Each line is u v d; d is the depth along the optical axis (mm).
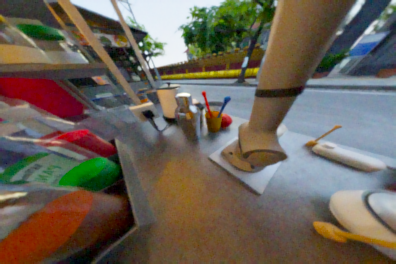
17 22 274
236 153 234
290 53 74
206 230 153
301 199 178
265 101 111
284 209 168
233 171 226
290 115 1853
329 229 130
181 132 413
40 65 195
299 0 58
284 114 118
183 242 145
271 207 171
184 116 243
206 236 148
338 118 1620
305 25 62
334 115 1716
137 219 136
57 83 577
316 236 139
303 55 72
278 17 70
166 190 211
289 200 178
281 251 130
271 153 140
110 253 118
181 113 241
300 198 179
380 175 202
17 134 241
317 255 125
